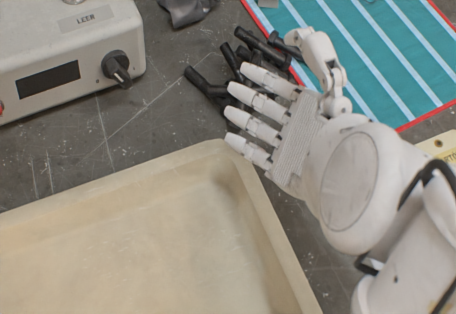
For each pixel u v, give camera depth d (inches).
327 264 28.68
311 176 20.71
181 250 28.69
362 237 17.91
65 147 31.57
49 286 27.69
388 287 17.00
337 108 22.73
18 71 30.03
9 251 28.30
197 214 29.64
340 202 18.75
